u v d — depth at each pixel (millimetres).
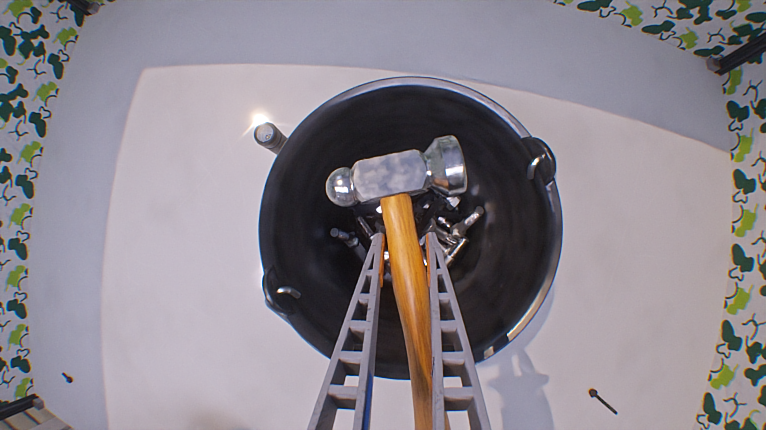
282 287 307
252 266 591
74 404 595
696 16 448
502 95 587
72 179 642
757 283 426
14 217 586
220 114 620
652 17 517
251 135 611
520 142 319
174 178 617
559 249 302
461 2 608
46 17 553
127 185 625
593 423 520
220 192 606
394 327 402
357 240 535
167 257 604
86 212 630
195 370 582
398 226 174
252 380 573
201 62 636
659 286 534
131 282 606
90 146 644
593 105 574
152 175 621
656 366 519
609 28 584
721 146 543
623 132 565
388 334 379
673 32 529
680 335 519
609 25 585
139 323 598
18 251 603
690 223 538
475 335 331
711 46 506
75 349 606
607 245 551
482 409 100
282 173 332
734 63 486
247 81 622
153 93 639
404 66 603
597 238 554
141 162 626
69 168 646
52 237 635
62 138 657
